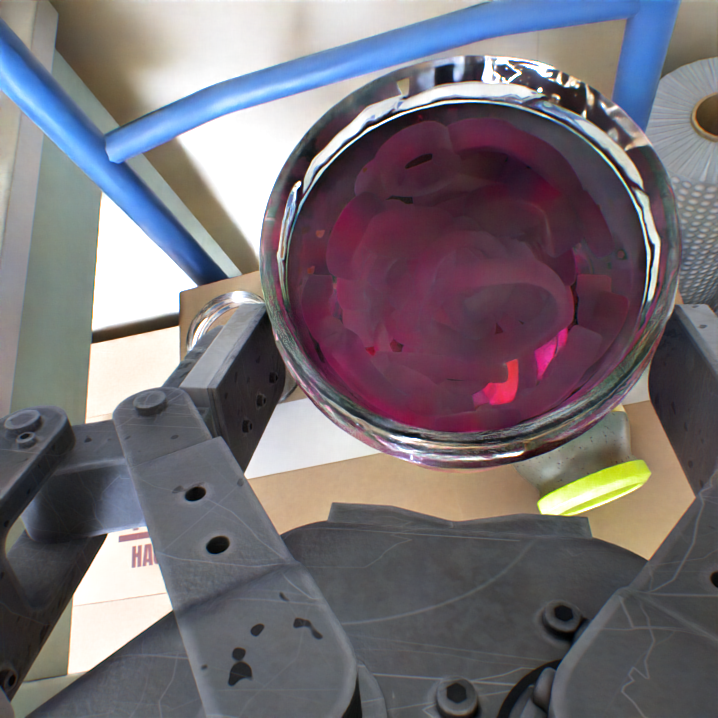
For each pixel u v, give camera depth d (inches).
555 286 4.86
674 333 4.46
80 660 32.96
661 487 13.61
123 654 2.34
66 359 18.94
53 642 16.18
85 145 13.88
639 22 12.58
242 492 2.72
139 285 37.34
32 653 3.33
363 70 13.69
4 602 3.11
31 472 3.34
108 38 22.10
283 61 23.79
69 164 21.11
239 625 2.00
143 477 2.86
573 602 2.38
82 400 19.32
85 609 33.94
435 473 14.95
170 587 2.28
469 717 2.00
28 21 18.88
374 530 2.79
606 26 23.92
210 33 22.36
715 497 2.49
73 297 19.89
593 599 2.39
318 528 2.83
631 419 14.28
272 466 16.04
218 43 22.77
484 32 13.10
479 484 14.60
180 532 2.53
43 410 3.81
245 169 29.07
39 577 3.63
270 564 2.35
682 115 23.85
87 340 20.18
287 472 15.90
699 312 4.42
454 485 14.73
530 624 2.31
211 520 2.58
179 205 28.02
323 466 15.72
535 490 14.24
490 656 2.21
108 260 34.61
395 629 2.33
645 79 13.77
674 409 4.43
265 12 21.84
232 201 31.09
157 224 16.72
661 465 13.77
